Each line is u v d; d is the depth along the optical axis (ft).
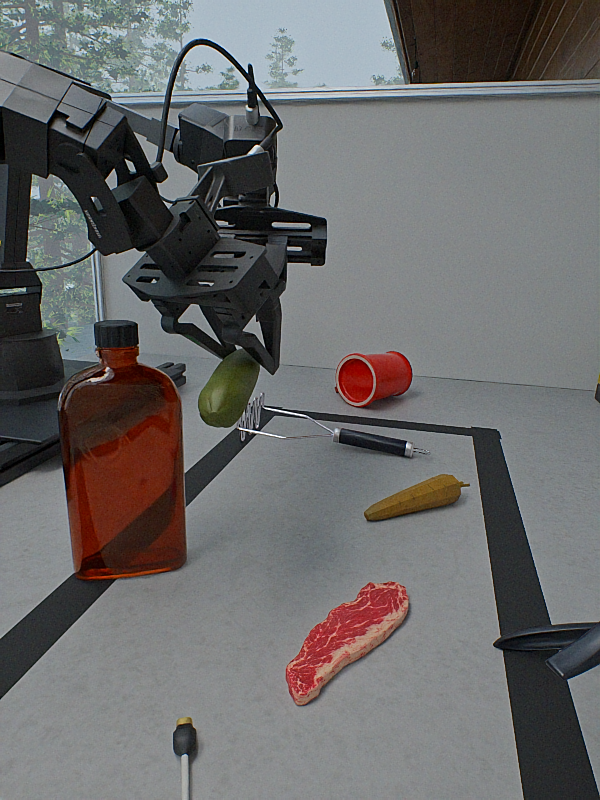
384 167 3.561
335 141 3.587
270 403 3.133
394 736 1.047
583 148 3.273
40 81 1.090
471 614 1.399
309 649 1.218
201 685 1.151
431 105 3.398
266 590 1.468
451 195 3.513
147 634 1.293
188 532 1.743
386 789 0.945
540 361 3.667
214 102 3.676
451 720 1.086
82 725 1.049
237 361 1.399
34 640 1.261
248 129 1.572
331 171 3.644
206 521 1.814
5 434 2.105
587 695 1.157
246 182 1.365
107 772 0.959
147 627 1.316
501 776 0.975
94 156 1.084
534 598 1.470
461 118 3.379
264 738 1.034
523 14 13.546
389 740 1.038
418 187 3.546
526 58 14.410
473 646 1.288
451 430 2.773
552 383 3.688
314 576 1.536
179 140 2.036
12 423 2.227
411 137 3.474
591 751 1.029
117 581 1.486
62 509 1.862
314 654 1.202
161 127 1.260
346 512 1.904
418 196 3.561
